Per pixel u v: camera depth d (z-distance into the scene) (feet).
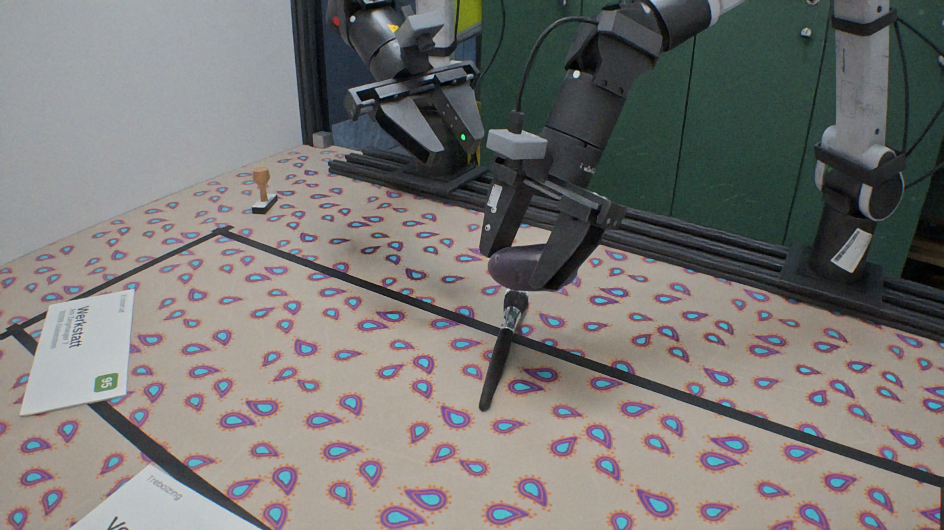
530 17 5.472
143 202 3.300
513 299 2.345
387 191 3.468
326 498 1.615
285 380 2.040
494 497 1.631
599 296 2.526
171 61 3.200
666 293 2.550
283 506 1.584
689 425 1.869
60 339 2.176
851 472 1.671
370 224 3.094
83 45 2.757
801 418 1.883
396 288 2.564
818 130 4.561
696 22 1.741
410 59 2.043
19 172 2.663
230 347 2.191
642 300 2.502
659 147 5.332
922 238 5.226
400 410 1.927
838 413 1.896
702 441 1.808
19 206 2.705
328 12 2.251
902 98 4.126
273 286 2.565
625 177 5.616
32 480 1.589
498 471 1.713
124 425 1.816
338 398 1.969
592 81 1.715
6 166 2.600
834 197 2.379
